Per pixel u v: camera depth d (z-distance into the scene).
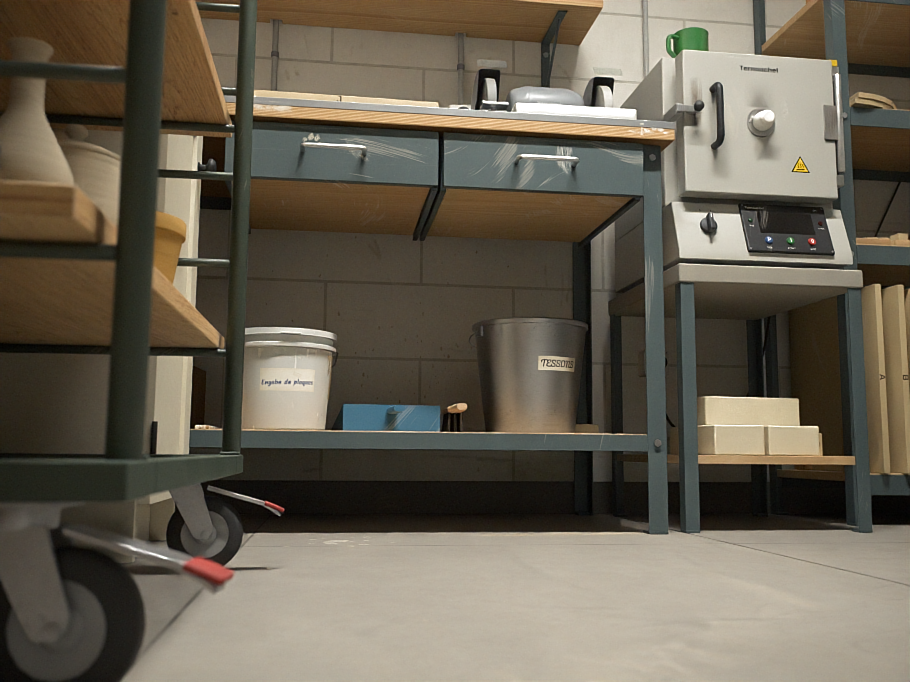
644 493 2.361
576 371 1.960
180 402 1.560
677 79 1.980
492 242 2.389
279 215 2.029
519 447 1.754
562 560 1.335
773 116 1.925
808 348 2.356
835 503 2.432
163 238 1.082
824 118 1.981
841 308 2.089
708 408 1.929
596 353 2.391
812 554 1.443
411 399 2.308
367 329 2.314
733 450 1.851
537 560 1.333
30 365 1.278
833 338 2.239
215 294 2.271
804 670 0.670
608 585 1.089
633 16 2.527
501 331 1.928
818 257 1.931
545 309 2.387
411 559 1.332
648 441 1.792
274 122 1.765
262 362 1.766
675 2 2.551
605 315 2.408
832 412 2.235
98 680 0.546
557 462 2.341
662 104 2.009
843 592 1.049
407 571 1.200
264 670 0.657
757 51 2.544
